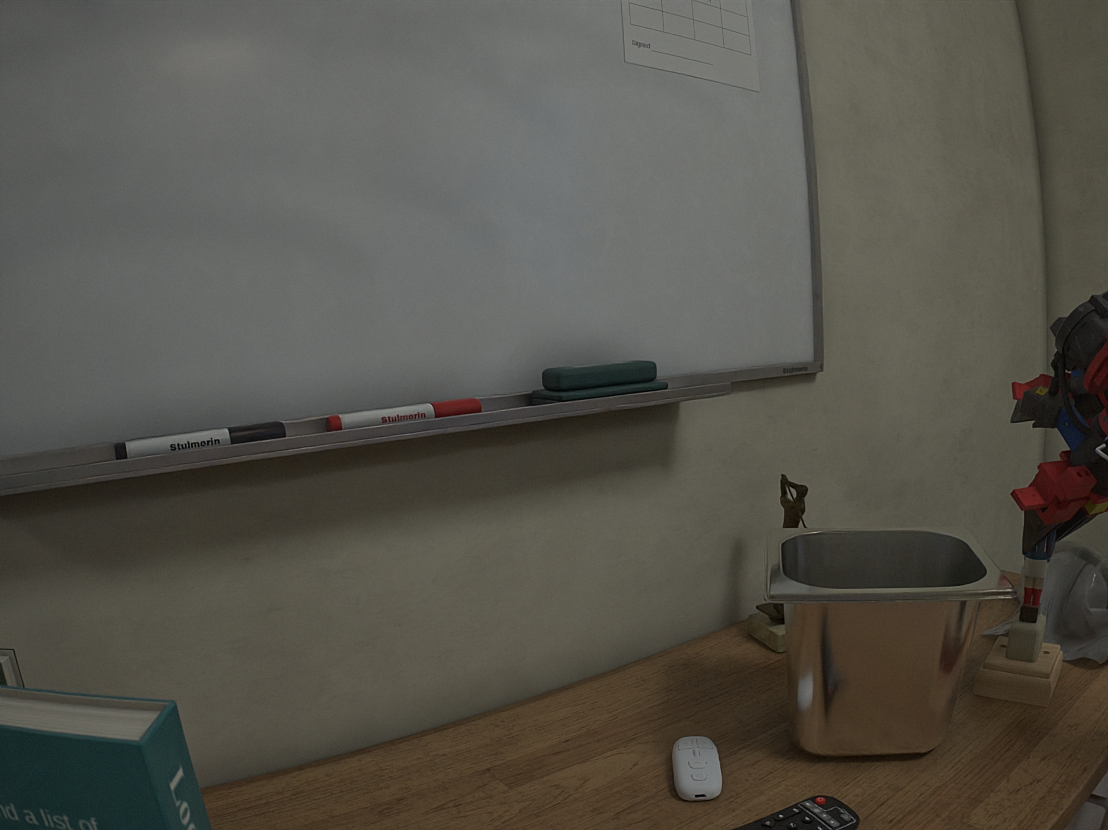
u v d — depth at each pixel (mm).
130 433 552
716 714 741
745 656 868
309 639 662
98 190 514
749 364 927
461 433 731
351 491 674
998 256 1322
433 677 737
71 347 518
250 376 606
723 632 940
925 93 1141
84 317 521
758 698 766
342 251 639
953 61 1198
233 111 568
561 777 645
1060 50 1325
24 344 495
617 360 814
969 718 668
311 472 652
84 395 528
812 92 971
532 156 732
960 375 1256
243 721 630
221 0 544
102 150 511
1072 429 634
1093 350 595
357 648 690
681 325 860
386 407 677
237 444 542
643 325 829
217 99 558
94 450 531
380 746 698
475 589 755
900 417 1149
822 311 990
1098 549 1433
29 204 483
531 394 753
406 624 716
